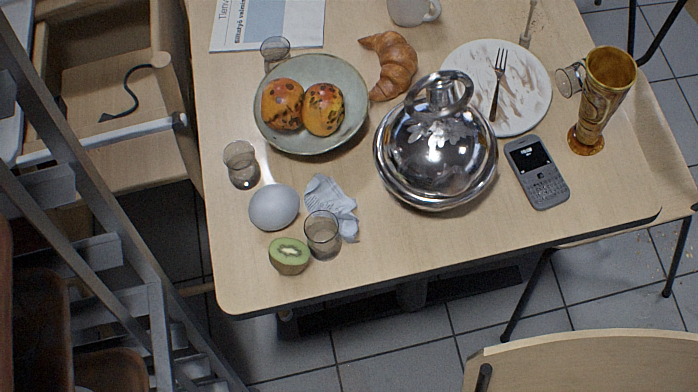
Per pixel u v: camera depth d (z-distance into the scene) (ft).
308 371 5.591
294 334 5.715
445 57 3.888
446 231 3.435
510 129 3.636
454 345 5.736
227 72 3.792
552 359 3.073
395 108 3.335
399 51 3.671
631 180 3.605
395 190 3.162
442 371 5.641
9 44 1.650
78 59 5.003
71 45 4.859
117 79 4.501
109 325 5.173
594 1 7.381
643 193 3.576
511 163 3.568
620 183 3.594
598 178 3.600
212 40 3.862
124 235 2.588
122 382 3.273
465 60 3.831
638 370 3.212
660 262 6.127
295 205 3.302
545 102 3.718
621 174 3.617
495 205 3.507
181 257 5.954
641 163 3.653
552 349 2.995
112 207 2.432
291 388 5.526
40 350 2.381
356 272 3.326
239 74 3.788
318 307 5.822
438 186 3.056
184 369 3.805
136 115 3.666
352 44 3.903
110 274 5.855
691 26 7.354
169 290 3.091
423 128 3.073
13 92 1.740
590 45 3.979
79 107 4.397
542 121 3.734
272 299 3.251
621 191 3.574
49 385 2.329
